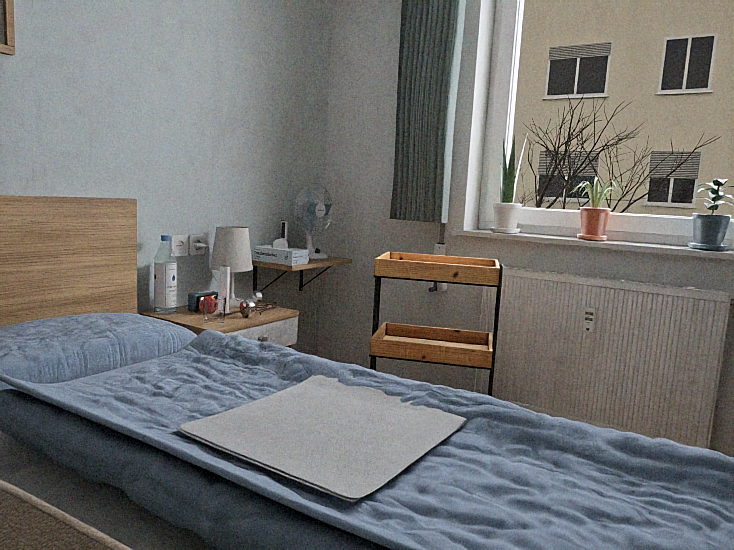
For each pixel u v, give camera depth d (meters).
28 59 1.667
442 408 1.143
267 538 0.731
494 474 0.930
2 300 1.644
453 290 2.629
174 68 2.099
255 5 2.403
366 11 2.741
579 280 2.235
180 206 2.197
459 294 2.614
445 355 2.063
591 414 2.259
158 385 1.249
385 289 2.826
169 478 0.842
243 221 2.496
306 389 1.233
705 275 2.083
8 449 1.124
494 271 1.989
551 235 2.501
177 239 2.190
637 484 0.912
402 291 2.775
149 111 2.031
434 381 2.725
